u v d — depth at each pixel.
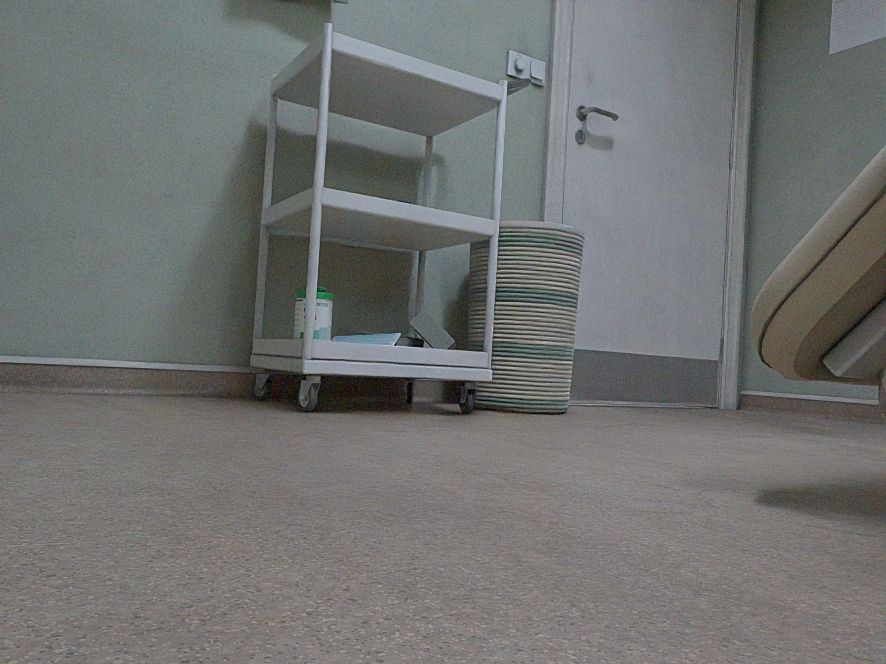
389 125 2.009
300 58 1.647
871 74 2.617
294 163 1.942
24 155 1.605
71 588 0.370
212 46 1.823
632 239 2.631
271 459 0.848
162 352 1.764
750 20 2.970
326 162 1.991
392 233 1.812
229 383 1.849
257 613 0.351
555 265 1.945
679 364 2.773
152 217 1.750
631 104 2.623
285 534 0.505
